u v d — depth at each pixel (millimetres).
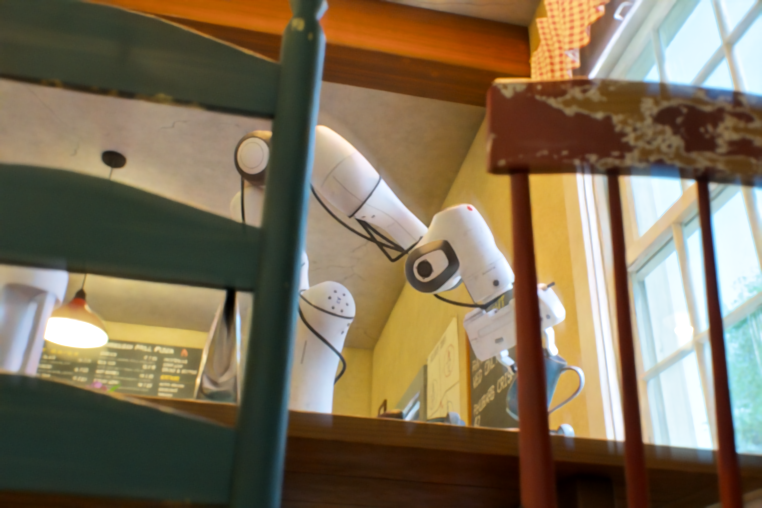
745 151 600
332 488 1057
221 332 940
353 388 5463
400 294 4781
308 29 599
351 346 5588
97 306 5120
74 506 1245
